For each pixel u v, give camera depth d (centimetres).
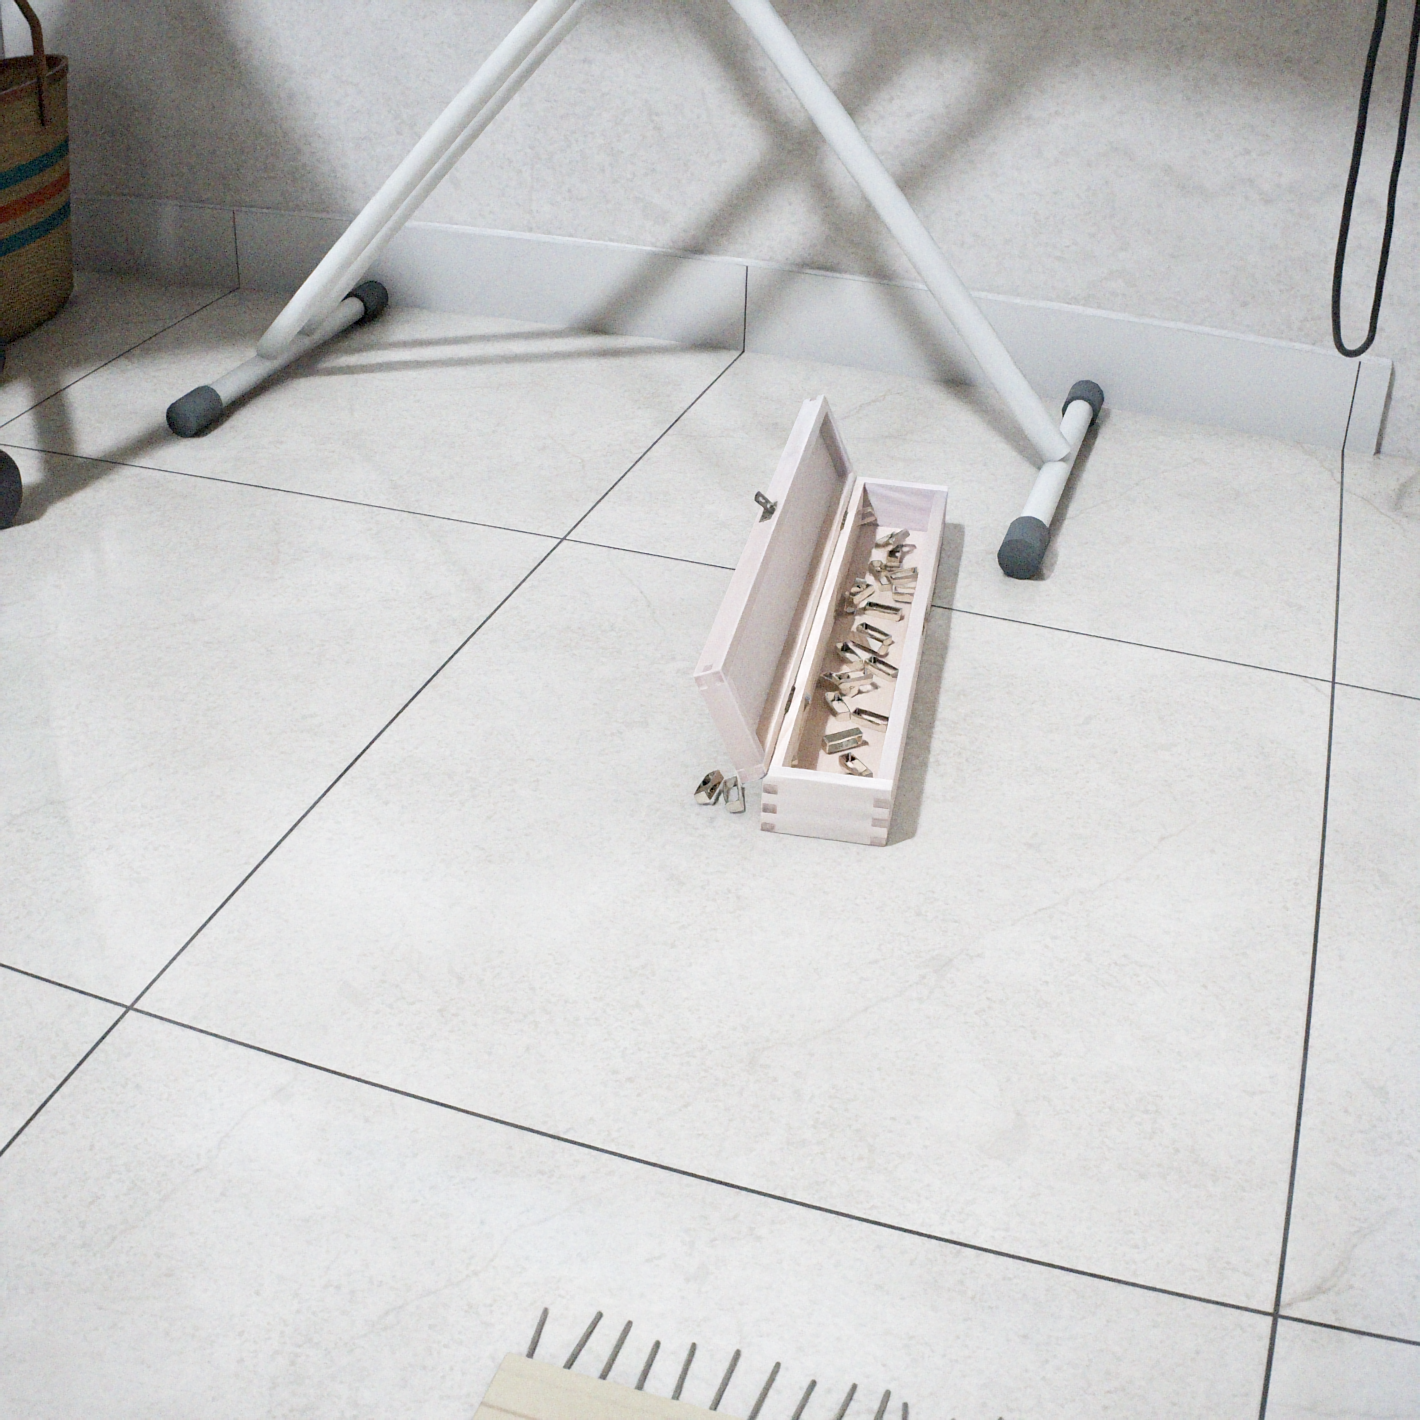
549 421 159.1
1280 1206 80.6
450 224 180.4
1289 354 157.9
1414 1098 86.9
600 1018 91.3
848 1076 88.1
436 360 172.0
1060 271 162.3
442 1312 74.3
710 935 97.5
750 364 172.9
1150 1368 72.4
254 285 190.8
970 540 140.7
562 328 180.6
